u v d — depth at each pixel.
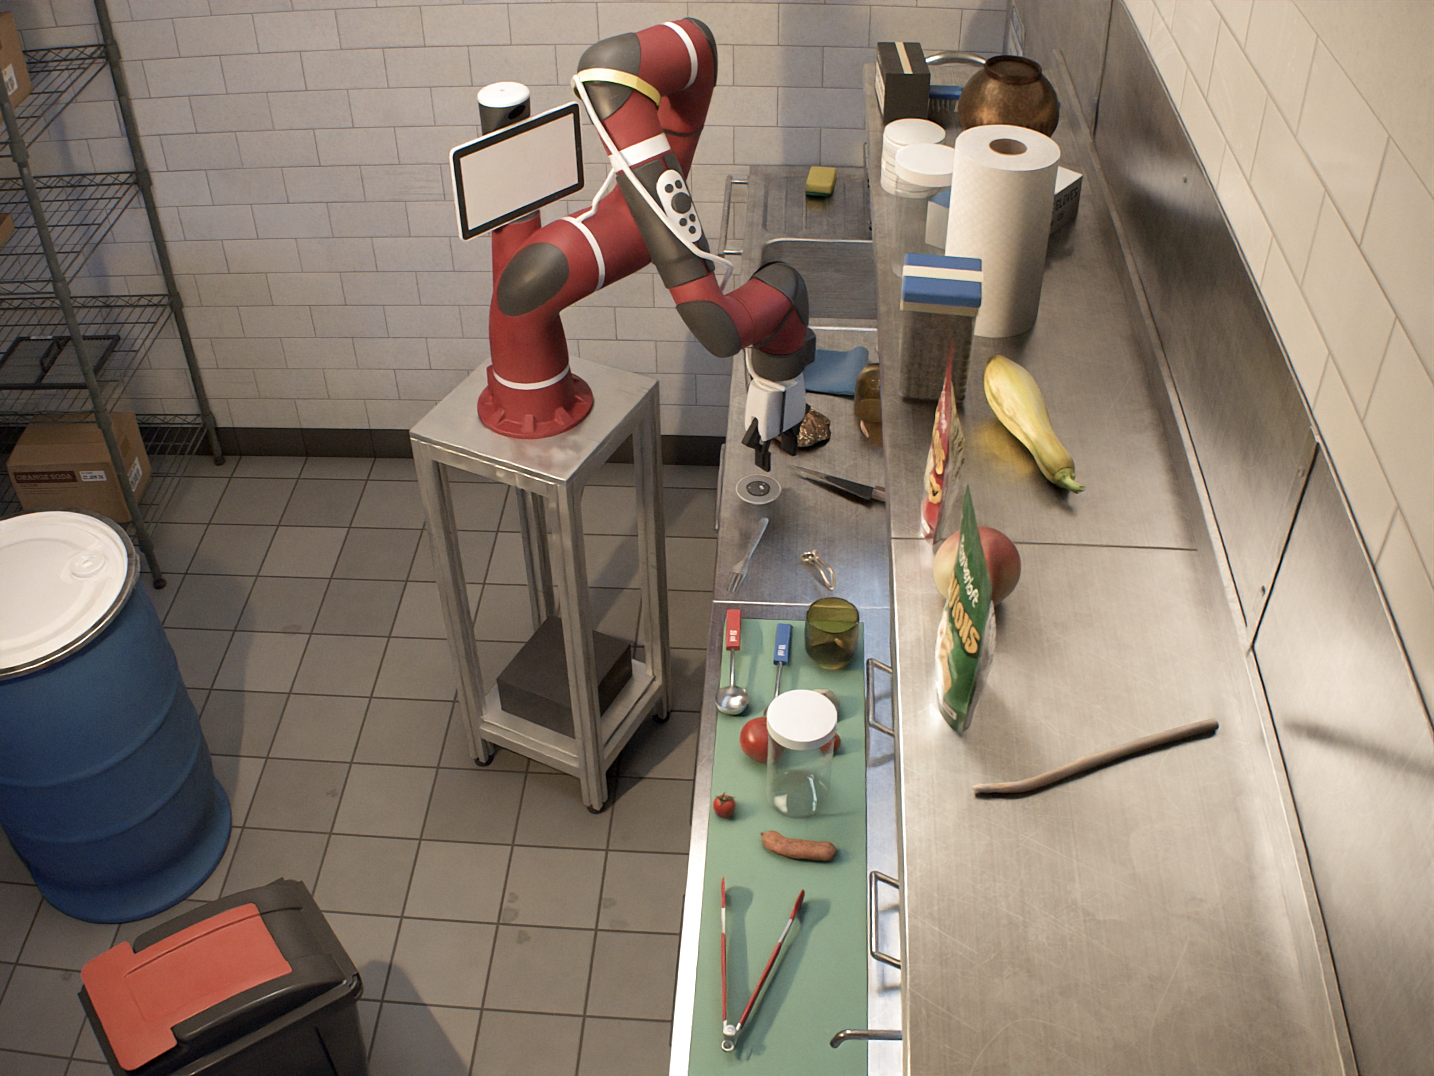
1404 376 0.986
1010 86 1.972
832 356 2.694
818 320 2.800
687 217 2.048
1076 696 1.329
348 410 3.899
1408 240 0.974
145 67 3.219
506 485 3.901
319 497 3.888
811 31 3.069
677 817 3.076
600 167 3.343
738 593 2.244
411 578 3.642
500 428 2.545
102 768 2.596
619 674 3.102
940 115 2.234
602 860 2.999
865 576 2.265
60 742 2.514
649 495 2.808
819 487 2.426
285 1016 2.238
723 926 1.779
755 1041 1.685
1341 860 1.064
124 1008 2.181
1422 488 0.954
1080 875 1.183
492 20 3.102
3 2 3.108
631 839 3.037
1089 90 2.107
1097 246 1.927
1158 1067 1.050
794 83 3.159
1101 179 1.989
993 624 1.259
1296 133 1.210
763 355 2.235
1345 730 1.072
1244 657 1.304
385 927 2.885
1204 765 1.264
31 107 3.301
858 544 2.320
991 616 1.250
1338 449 1.119
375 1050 2.680
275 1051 2.306
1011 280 1.707
